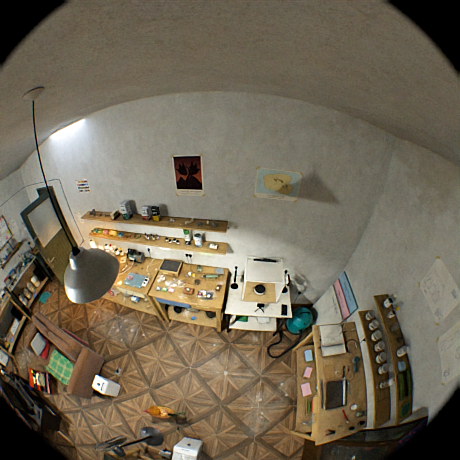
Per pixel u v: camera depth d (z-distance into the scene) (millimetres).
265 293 2106
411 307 768
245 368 1892
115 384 1342
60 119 849
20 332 1273
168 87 874
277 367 1875
